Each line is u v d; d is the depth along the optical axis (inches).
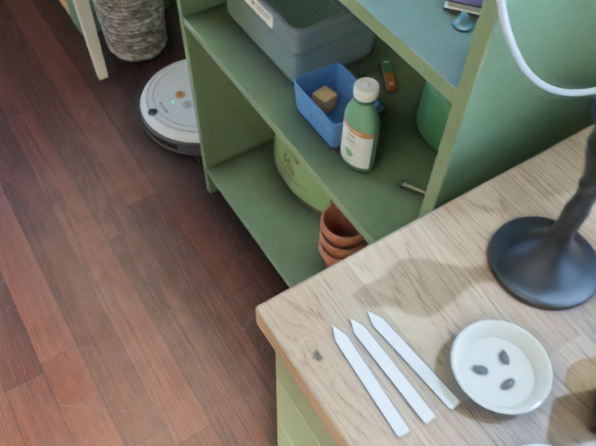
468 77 21.77
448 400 18.36
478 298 20.42
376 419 18.07
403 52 24.45
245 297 56.15
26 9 79.59
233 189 58.31
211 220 60.99
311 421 23.73
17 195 62.39
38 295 55.94
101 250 58.79
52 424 49.33
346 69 39.15
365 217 35.49
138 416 49.81
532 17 20.57
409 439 17.76
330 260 50.08
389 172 37.44
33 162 64.91
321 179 37.06
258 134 60.29
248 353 53.05
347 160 37.26
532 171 23.60
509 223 21.88
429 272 20.96
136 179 63.81
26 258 58.16
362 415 18.13
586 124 30.50
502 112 24.44
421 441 17.73
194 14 45.90
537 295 20.19
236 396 50.87
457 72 23.21
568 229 19.07
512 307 20.25
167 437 48.89
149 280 57.00
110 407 50.19
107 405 50.28
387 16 25.08
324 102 38.94
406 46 24.11
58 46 75.55
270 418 49.88
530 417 18.18
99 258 58.28
